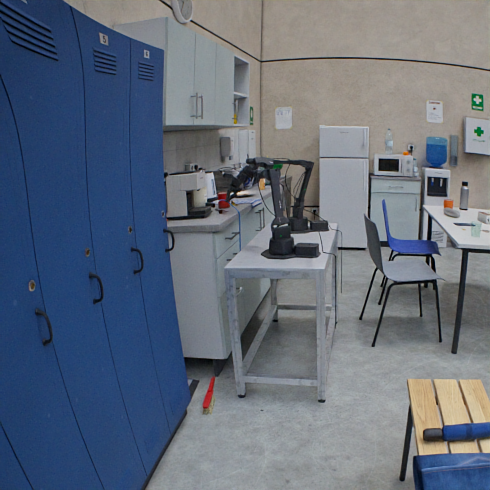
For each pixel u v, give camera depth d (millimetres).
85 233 1185
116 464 1391
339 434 2081
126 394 1503
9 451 827
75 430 1146
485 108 4799
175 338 1971
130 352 1538
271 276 2059
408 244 3639
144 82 1378
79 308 1186
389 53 4627
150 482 1718
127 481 1456
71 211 1090
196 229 2189
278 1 4394
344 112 5024
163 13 2196
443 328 3170
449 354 2807
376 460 1905
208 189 2858
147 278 1660
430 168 4926
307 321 3286
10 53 776
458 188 5291
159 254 1756
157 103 1528
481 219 3109
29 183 871
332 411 2256
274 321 3270
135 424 1566
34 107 843
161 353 1820
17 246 859
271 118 5120
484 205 5343
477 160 5108
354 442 2025
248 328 3176
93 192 1197
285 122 5130
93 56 1031
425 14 4328
